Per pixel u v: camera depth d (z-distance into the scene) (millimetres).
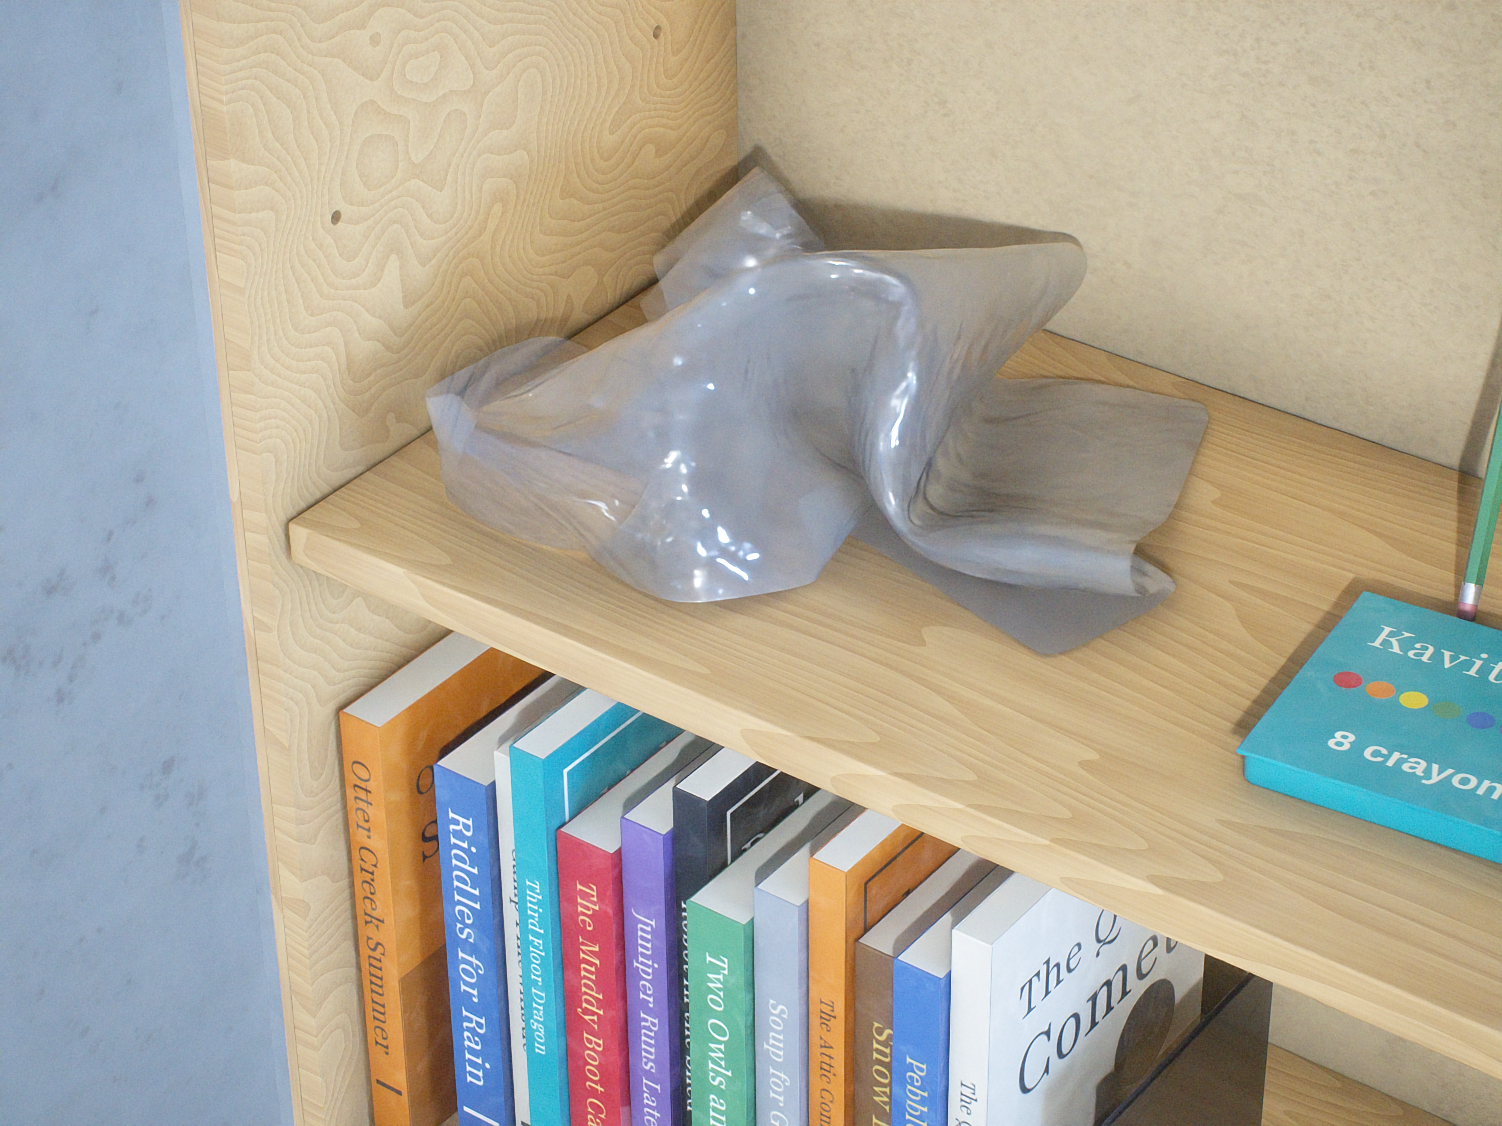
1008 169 1471
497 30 1394
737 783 1374
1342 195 1380
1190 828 1221
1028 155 1461
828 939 1346
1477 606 1315
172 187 1819
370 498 1395
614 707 1412
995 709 1277
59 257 1770
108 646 1893
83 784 1912
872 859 1338
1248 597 1333
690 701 1290
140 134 1788
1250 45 1374
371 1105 1562
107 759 1921
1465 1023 1140
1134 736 1263
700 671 1298
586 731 1402
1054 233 1471
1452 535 1365
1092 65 1422
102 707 1904
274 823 1462
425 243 1400
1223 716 1272
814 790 1425
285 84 1305
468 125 1398
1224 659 1301
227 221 1311
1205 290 1439
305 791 1451
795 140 1532
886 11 1472
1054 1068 1366
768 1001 1375
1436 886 1194
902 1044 1332
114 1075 2014
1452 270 1365
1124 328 1472
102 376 1822
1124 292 1464
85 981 1966
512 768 1396
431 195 1394
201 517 1920
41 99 1726
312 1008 1505
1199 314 1446
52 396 1798
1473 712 1244
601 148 1473
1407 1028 1156
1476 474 1401
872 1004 1356
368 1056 1548
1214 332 1445
